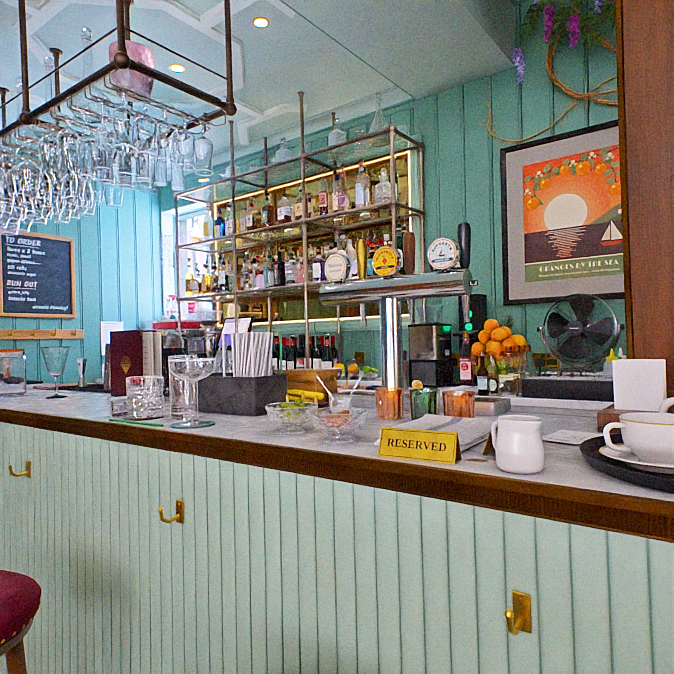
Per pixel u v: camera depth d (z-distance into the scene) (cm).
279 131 406.5
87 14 263.8
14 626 97.4
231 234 388.3
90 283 459.0
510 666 71.8
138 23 271.3
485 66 303.8
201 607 111.3
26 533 161.6
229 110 207.9
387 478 75.5
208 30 273.7
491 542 72.9
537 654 69.6
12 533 167.4
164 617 119.2
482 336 273.8
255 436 99.2
